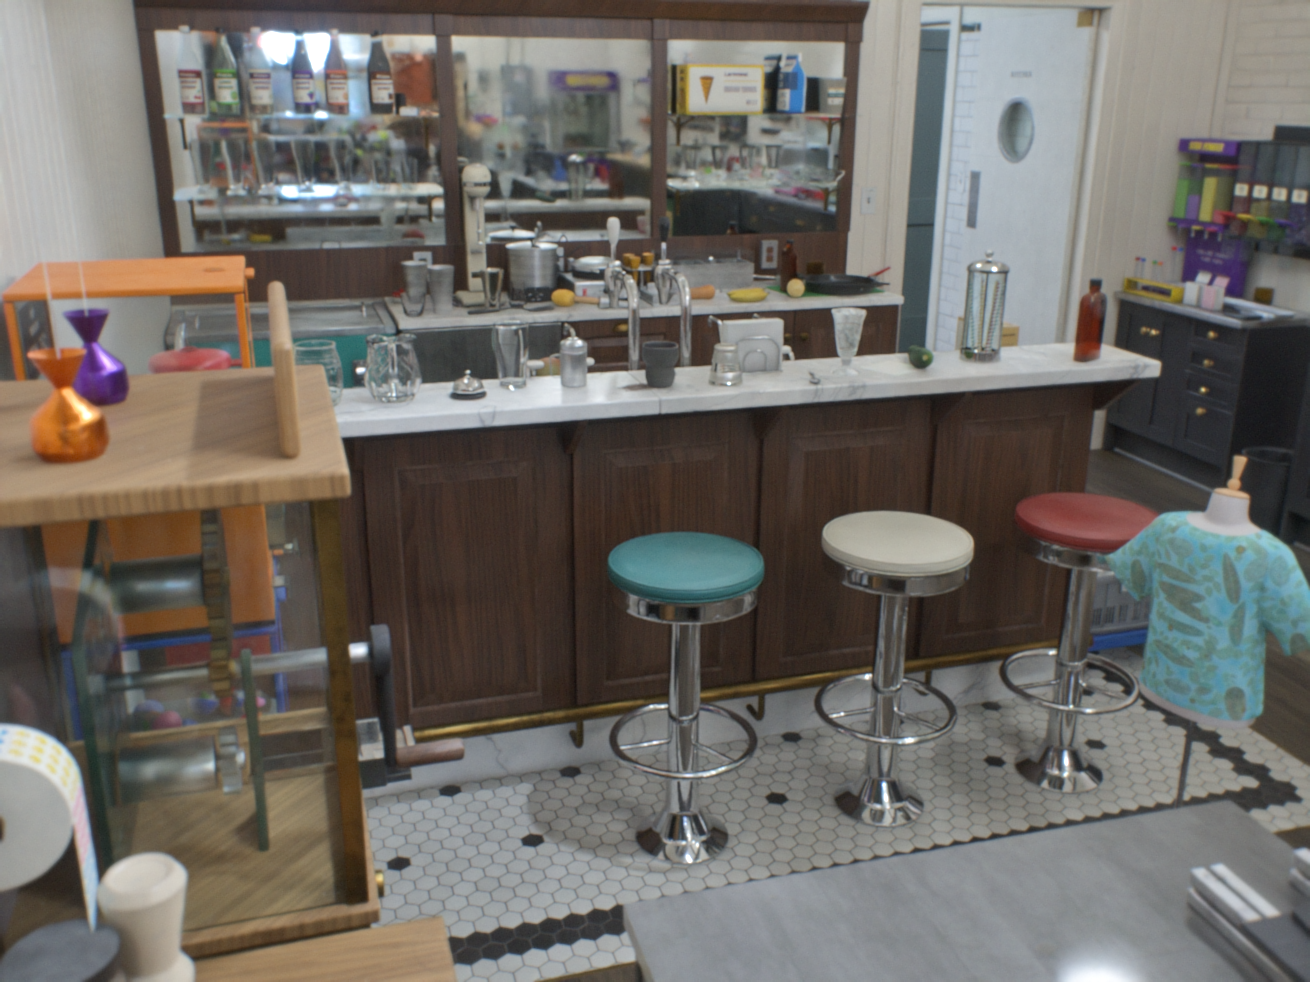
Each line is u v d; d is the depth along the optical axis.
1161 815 1.496
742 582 2.660
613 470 3.083
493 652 3.133
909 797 3.132
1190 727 2.577
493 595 3.086
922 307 8.293
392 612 3.018
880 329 5.046
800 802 3.155
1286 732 3.517
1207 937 1.284
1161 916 1.316
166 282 1.743
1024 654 3.351
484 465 2.982
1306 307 5.394
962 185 6.824
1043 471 3.470
